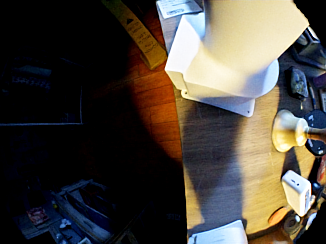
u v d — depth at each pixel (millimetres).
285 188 94
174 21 183
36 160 1834
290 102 110
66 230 544
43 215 434
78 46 1258
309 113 65
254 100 137
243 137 151
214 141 168
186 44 104
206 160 172
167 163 1109
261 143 138
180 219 804
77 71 1727
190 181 180
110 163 1372
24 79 435
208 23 56
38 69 555
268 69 73
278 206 103
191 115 180
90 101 1506
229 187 156
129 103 1249
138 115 1210
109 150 1368
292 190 66
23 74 416
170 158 1099
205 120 172
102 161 1427
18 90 1747
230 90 92
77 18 1588
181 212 804
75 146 1706
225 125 162
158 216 1102
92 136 1490
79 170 1708
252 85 83
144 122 1187
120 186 1333
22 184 886
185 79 106
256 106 141
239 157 152
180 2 173
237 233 115
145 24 1190
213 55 87
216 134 167
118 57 1324
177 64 109
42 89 1228
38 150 2005
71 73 1449
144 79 1184
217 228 153
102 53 1455
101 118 1410
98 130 1436
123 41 1308
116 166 1337
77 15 1472
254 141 143
